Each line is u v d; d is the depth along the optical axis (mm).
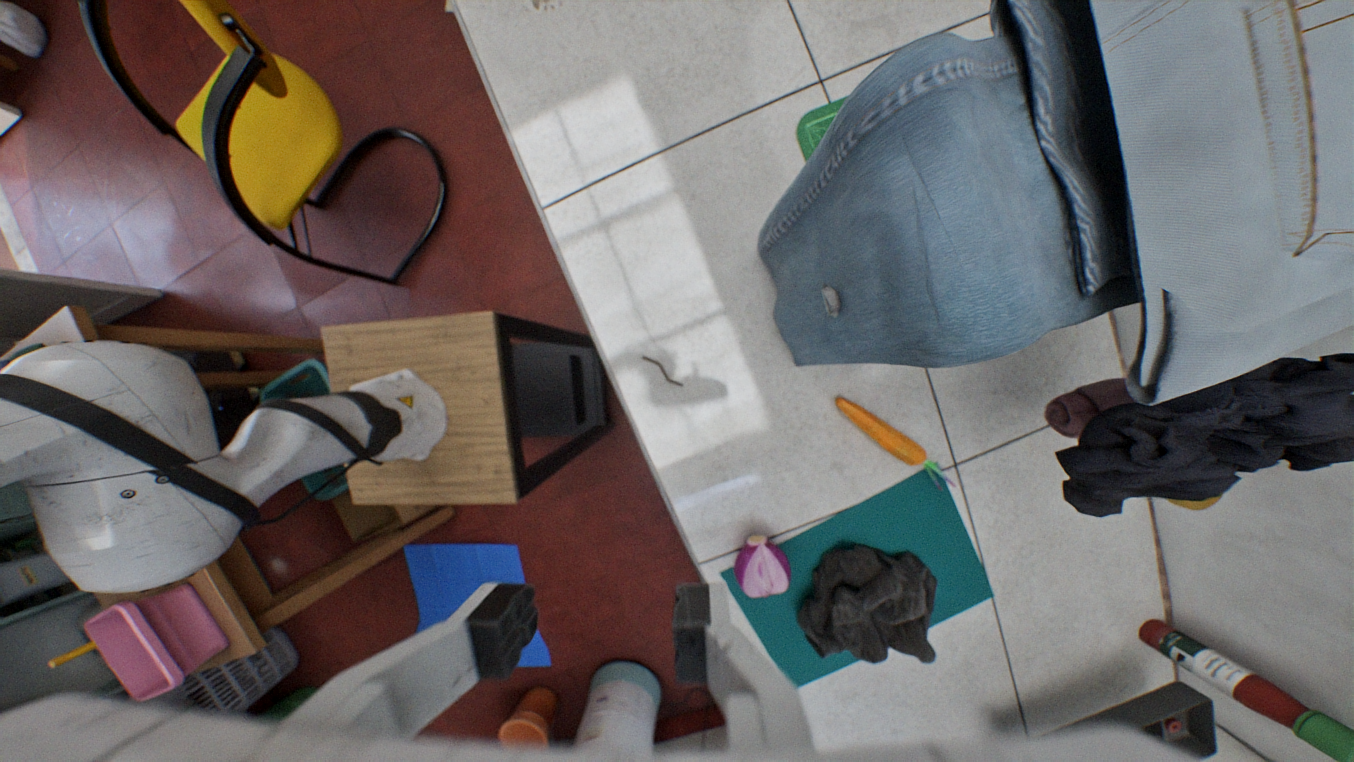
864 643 388
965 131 146
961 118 146
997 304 158
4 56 1234
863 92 158
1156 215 136
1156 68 122
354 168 1275
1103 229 161
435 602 1511
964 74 146
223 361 1301
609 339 391
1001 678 428
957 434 387
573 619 1492
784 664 436
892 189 167
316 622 1574
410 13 1190
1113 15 125
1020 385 377
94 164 1317
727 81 349
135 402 245
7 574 948
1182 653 363
